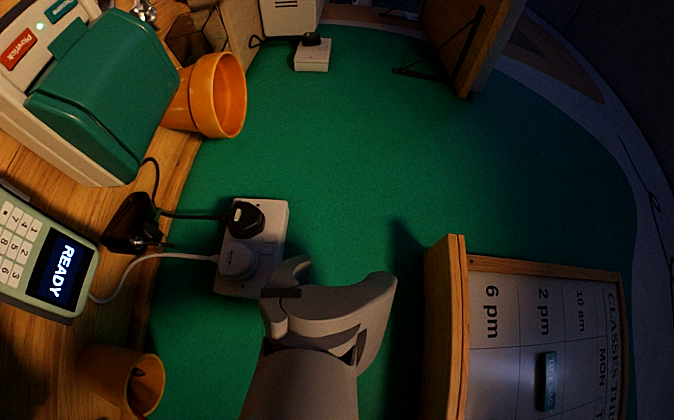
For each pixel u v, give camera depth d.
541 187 0.404
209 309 0.339
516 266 0.328
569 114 0.513
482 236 0.368
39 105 0.084
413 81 0.502
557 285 0.324
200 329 0.329
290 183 0.402
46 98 0.086
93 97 0.115
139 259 0.306
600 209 0.390
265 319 0.147
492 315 0.315
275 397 0.101
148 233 0.249
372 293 0.171
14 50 0.051
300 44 0.507
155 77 0.172
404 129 0.442
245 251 0.300
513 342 0.300
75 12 0.084
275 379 0.111
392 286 0.190
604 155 0.461
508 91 0.517
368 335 0.176
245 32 0.430
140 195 0.287
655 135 0.485
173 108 0.287
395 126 0.445
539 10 1.069
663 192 0.437
